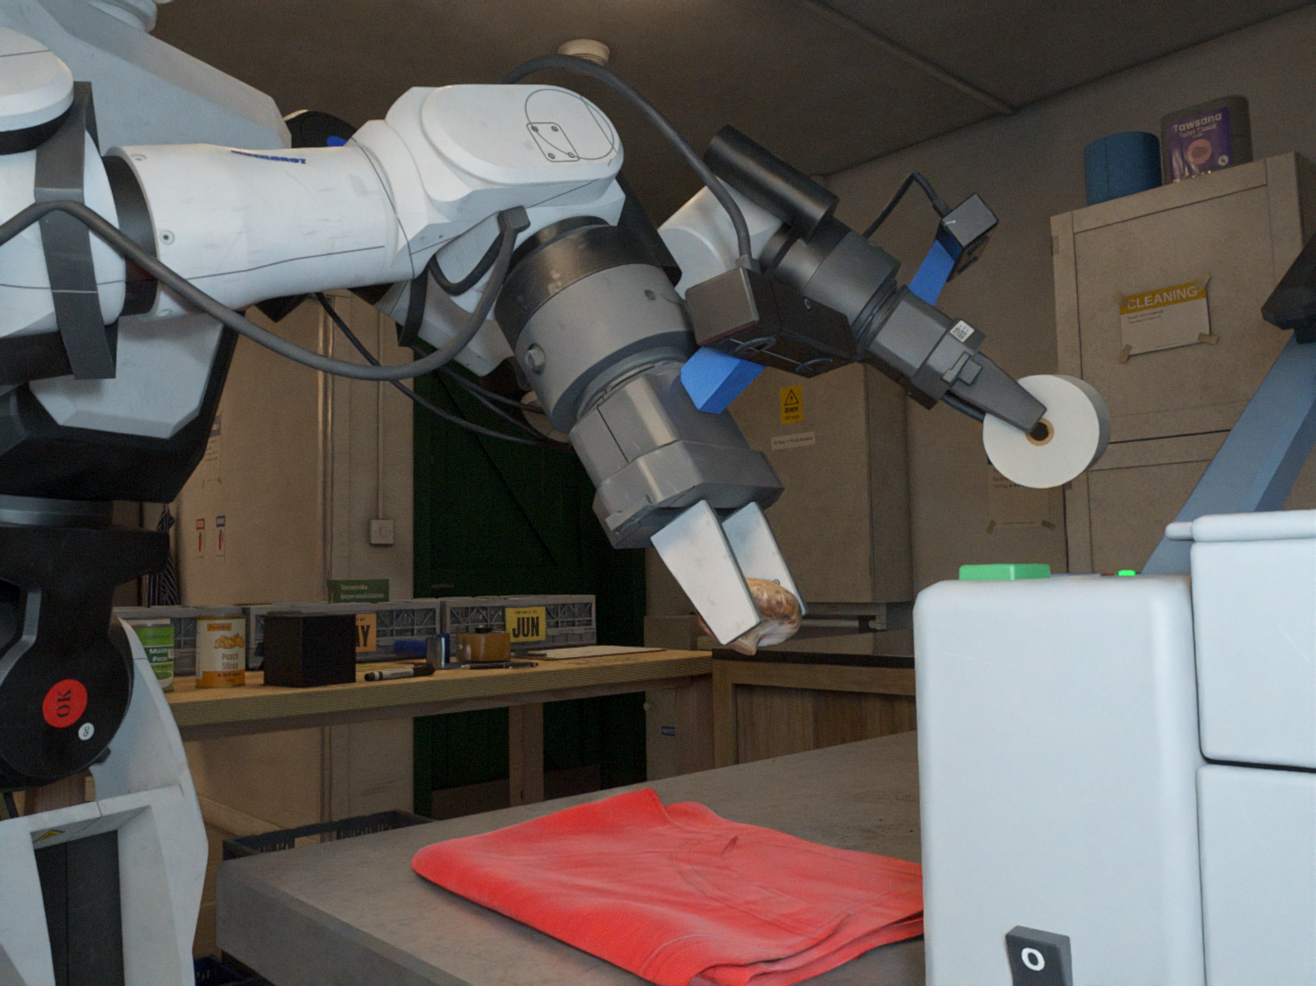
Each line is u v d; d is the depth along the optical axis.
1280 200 2.412
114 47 0.625
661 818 0.487
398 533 3.917
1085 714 0.219
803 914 0.350
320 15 2.812
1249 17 2.900
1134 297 2.652
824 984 0.313
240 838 2.181
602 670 2.003
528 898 0.369
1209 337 2.514
